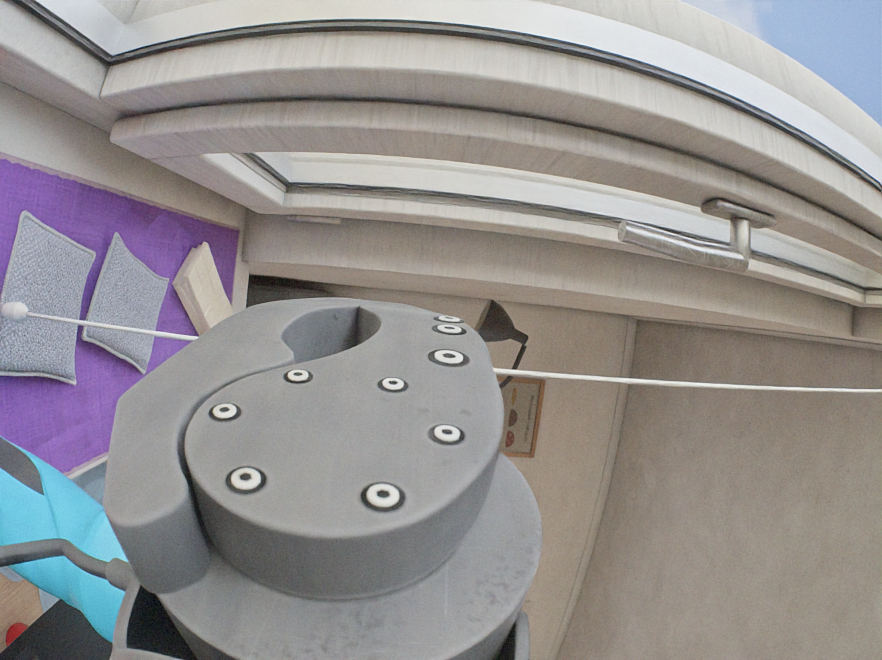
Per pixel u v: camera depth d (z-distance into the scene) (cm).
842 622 58.5
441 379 7.8
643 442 232.6
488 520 6.2
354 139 27.8
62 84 17.0
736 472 143.4
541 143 25.6
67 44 15.3
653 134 24.6
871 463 72.4
